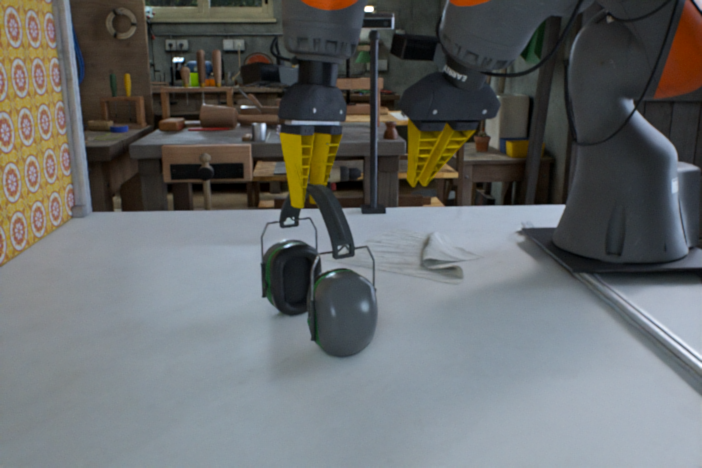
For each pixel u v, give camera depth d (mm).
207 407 750
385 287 1131
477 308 1036
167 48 5518
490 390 785
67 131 1592
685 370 828
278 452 665
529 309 1031
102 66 2287
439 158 885
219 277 1185
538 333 943
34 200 1405
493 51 739
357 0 834
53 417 731
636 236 1163
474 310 1028
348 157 2399
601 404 753
